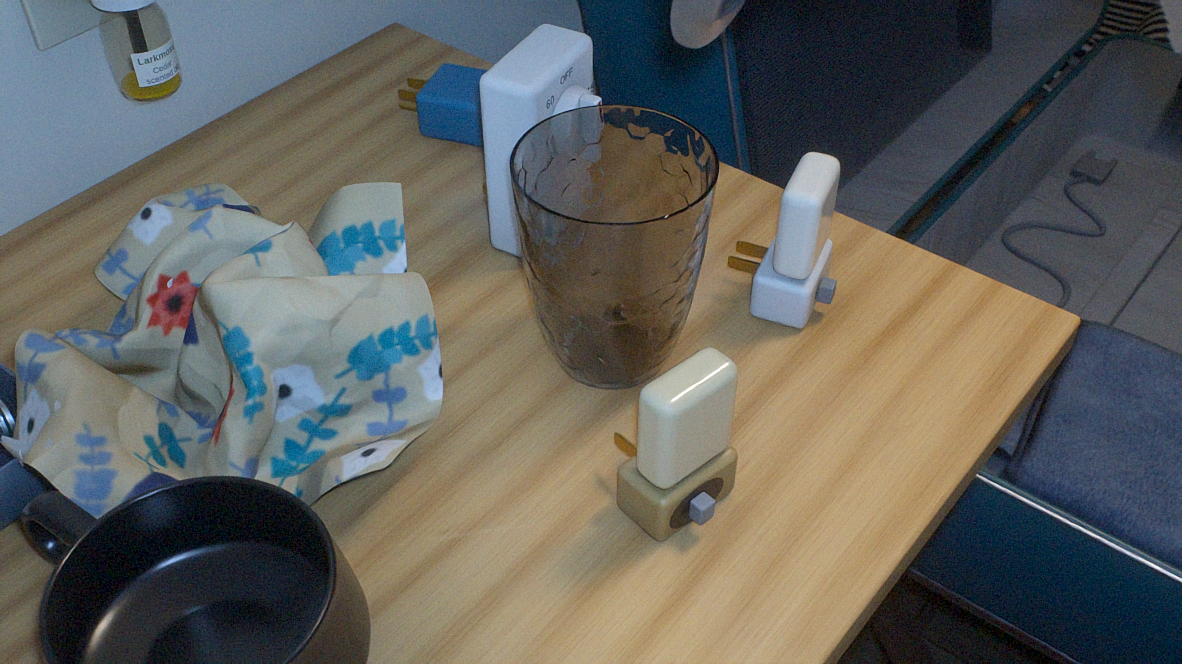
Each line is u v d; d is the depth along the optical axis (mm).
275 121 703
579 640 451
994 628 1485
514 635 453
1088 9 1270
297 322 470
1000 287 595
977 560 883
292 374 486
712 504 474
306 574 456
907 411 535
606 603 463
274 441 503
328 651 399
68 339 521
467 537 485
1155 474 930
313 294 474
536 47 566
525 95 541
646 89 835
